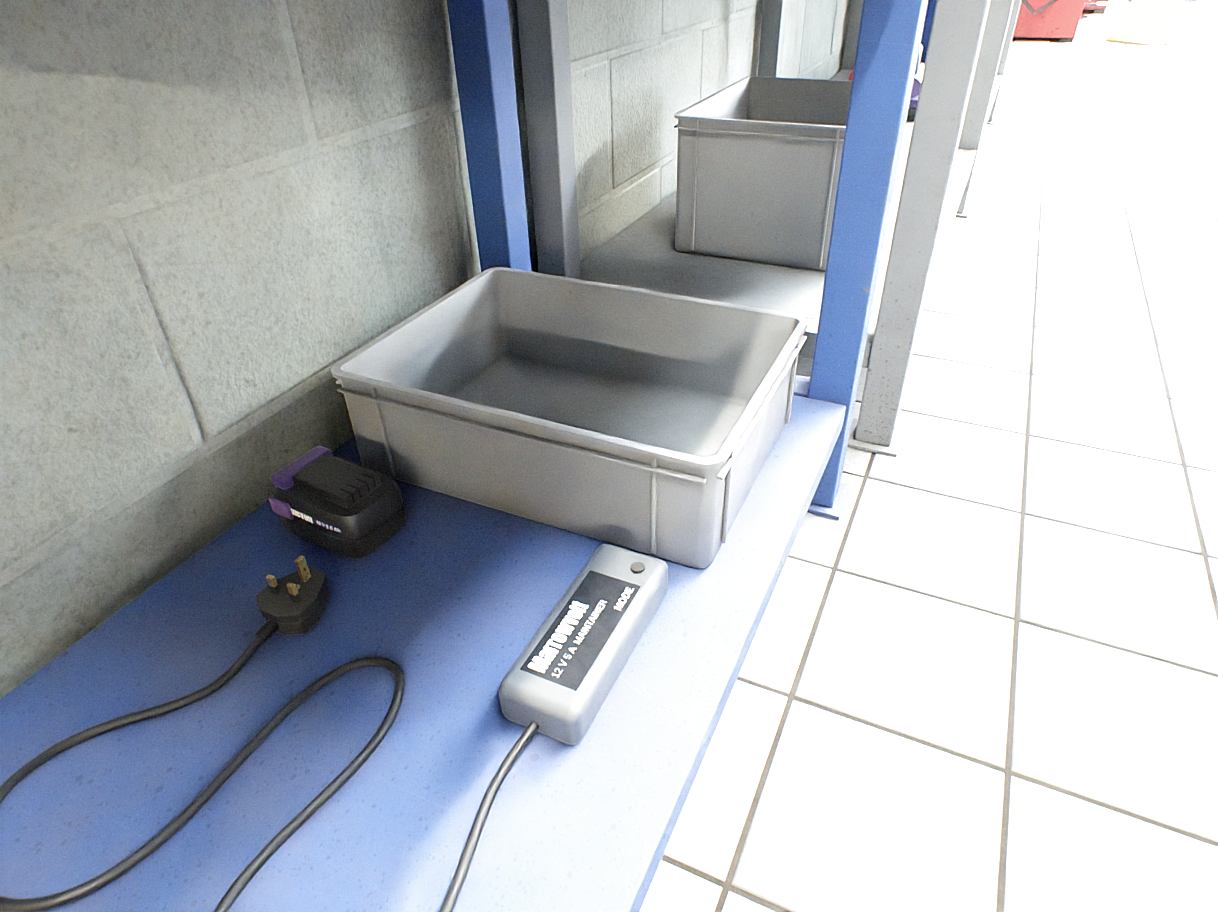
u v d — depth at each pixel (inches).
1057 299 59.10
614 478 25.56
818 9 95.18
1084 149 96.32
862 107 28.33
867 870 23.99
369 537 26.77
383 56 32.00
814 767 26.96
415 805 19.46
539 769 20.20
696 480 23.78
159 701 22.31
